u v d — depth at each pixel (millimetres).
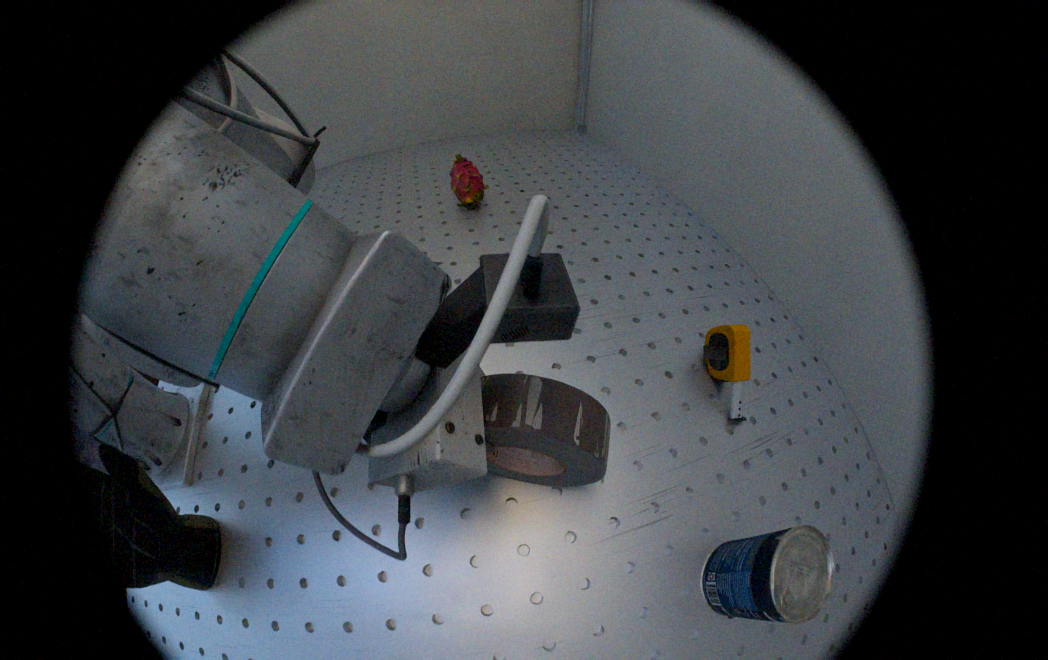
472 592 267
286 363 103
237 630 221
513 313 128
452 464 152
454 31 620
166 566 188
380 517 307
